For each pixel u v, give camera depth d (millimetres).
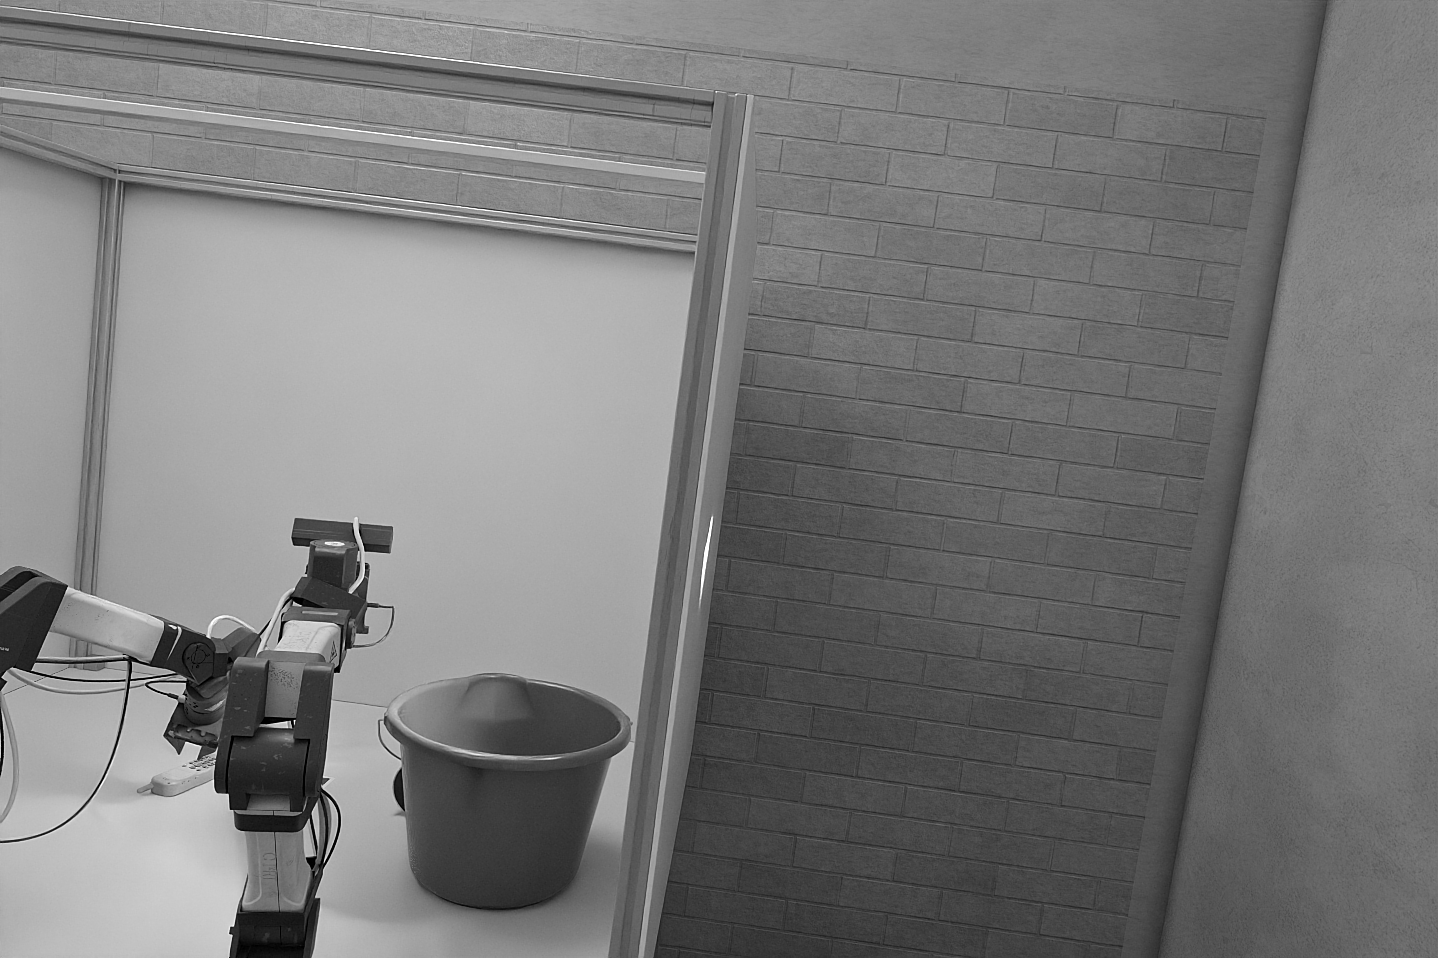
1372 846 1633
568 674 2135
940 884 2327
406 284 2078
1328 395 1928
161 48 987
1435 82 1729
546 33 2198
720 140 972
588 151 2216
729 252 980
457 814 1384
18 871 1380
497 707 1666
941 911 2333
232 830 1563
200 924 1314
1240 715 2096
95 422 2101
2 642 1241
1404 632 1624
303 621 1174
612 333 2068
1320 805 1785
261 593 2149
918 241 2203
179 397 2120
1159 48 2147
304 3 2214
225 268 2091
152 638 1402
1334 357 1924
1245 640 2116
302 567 2140
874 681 2292
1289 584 1977
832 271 2216
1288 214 2165
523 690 1673
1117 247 2186
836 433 2247
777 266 2220
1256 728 2028
